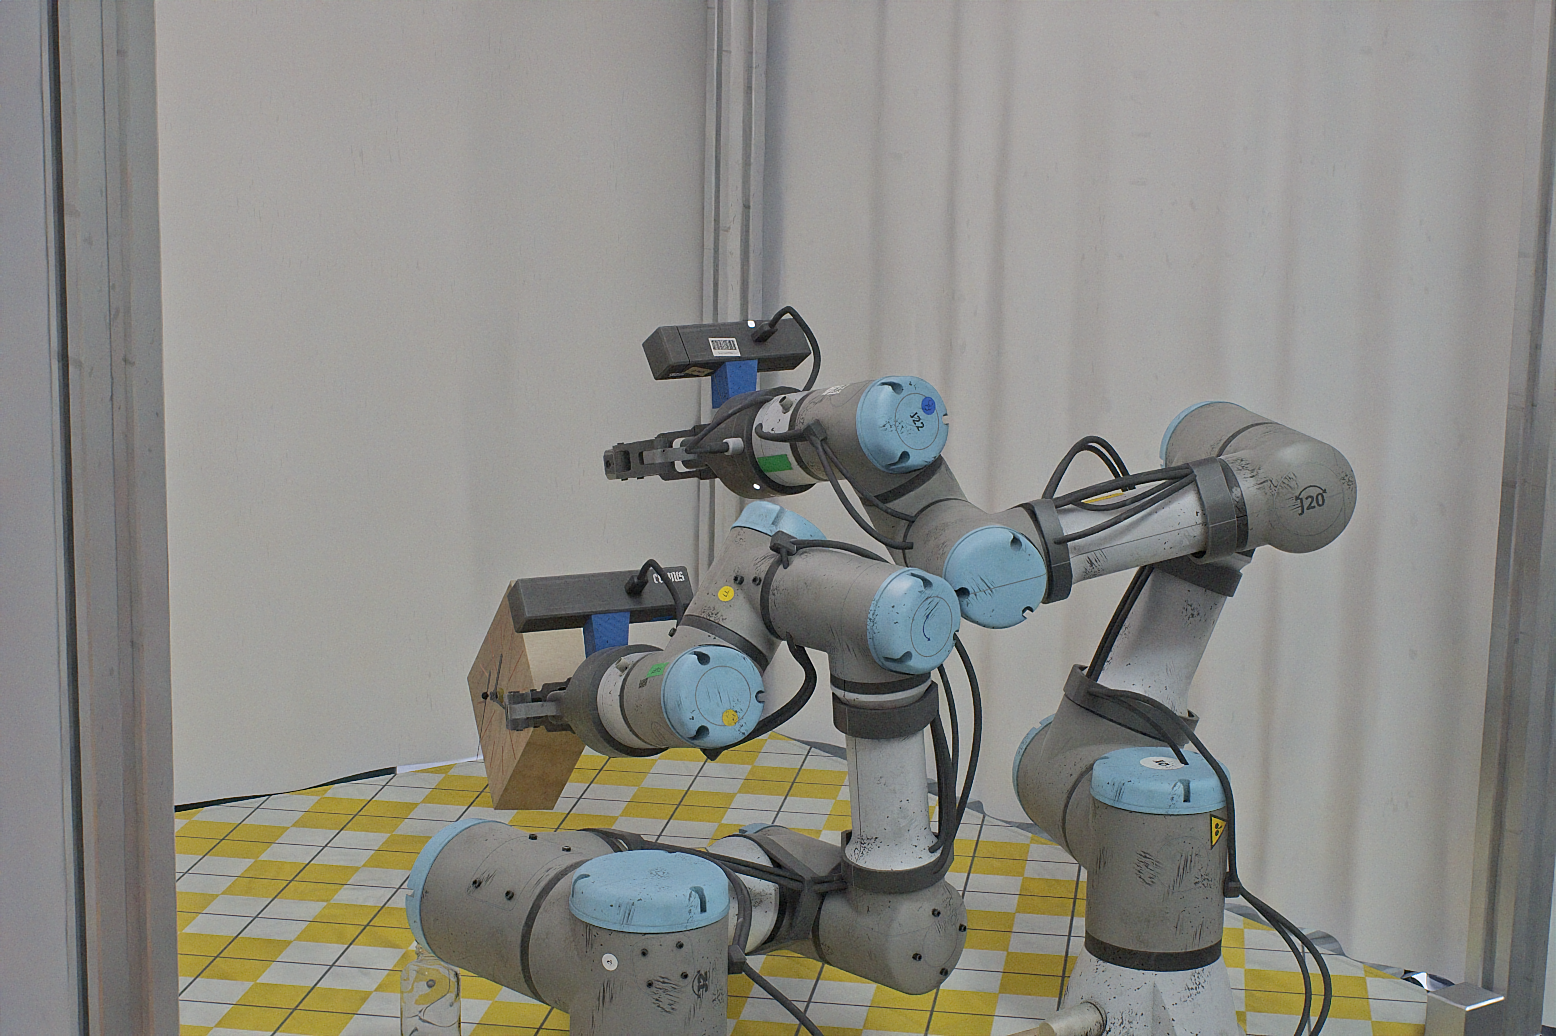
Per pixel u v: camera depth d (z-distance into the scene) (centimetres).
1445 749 206.2
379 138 244.3
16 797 132.5
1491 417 199.0
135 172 126.1
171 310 235.6
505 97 251.0
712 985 161.2
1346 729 213.5
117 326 127.9
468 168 248.9
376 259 246.2
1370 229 206.2
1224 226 215.9
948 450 246.3
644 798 248.3
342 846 233.8
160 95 231.8
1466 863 205.5
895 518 189.3
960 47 239.4
